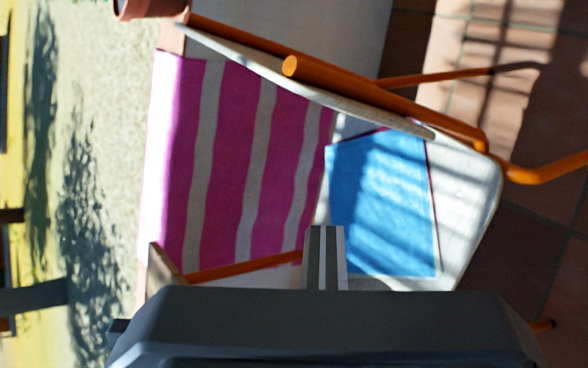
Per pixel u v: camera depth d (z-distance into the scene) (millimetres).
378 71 1421
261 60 497
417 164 733
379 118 425
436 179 709
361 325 114
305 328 113
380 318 116
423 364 105
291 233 1442
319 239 176
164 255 925
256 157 1281
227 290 126
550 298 1003
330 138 1409
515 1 1041
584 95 926
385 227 793
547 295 1011
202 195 1225
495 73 1100
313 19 1230
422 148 723
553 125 988
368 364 106
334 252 167
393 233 779
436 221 709
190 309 119
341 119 881
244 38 647
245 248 1364
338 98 410
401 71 1346
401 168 760
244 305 121
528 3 1015
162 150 1141
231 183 1262
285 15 1180
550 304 1003
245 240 1353
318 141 1364
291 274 1517
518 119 1058
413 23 1300
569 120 957
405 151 752
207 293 125
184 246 1245
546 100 998
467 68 1165
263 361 107
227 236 1312
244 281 1417
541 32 995
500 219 1107
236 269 1046
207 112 1147
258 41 661
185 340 110
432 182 715
